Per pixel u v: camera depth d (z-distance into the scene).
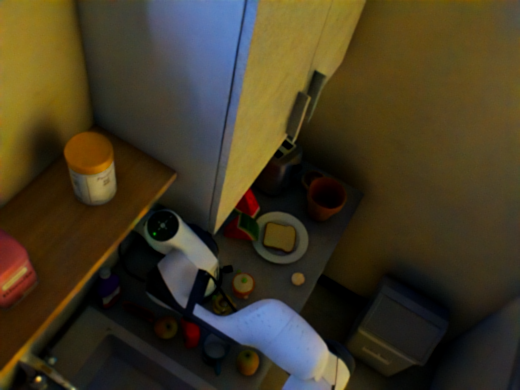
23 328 0.869
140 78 0.937
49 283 0.919
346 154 1.998
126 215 1.021
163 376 1.614
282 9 0.801
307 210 1.955
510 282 2.038
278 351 1.055
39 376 1.400
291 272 1.798
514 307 2.043
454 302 2.312
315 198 1.961
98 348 1.565
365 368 2.575
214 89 0.856
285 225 1.894
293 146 1.869
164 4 0.778
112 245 0.982
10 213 0.980
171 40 0.825
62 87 0.966
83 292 1.572
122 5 0.825
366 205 2.150
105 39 0.908
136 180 1.070
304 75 1.223
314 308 2.705
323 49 1.270
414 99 1.664
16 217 0.978
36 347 1.463
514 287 2.047
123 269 1.697
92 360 1.568
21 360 1.187
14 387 1.448
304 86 1.295
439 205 1.939
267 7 0.733
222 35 0.762
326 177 1.894
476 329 2.298
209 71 0.831
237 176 1.129
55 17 0.851
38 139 0.981
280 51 0.918
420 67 1.573
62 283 0.923
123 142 1.118
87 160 0.927
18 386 1.451
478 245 1.983
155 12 0.799
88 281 1.563
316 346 1.059
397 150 1.853
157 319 1.625
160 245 1.115
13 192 0.997
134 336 1.582
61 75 0.944
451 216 1.948
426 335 2.219
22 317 0.879
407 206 2.030
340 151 2.003
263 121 1.082
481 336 2.201
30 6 0.789
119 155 1.097
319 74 1.311
